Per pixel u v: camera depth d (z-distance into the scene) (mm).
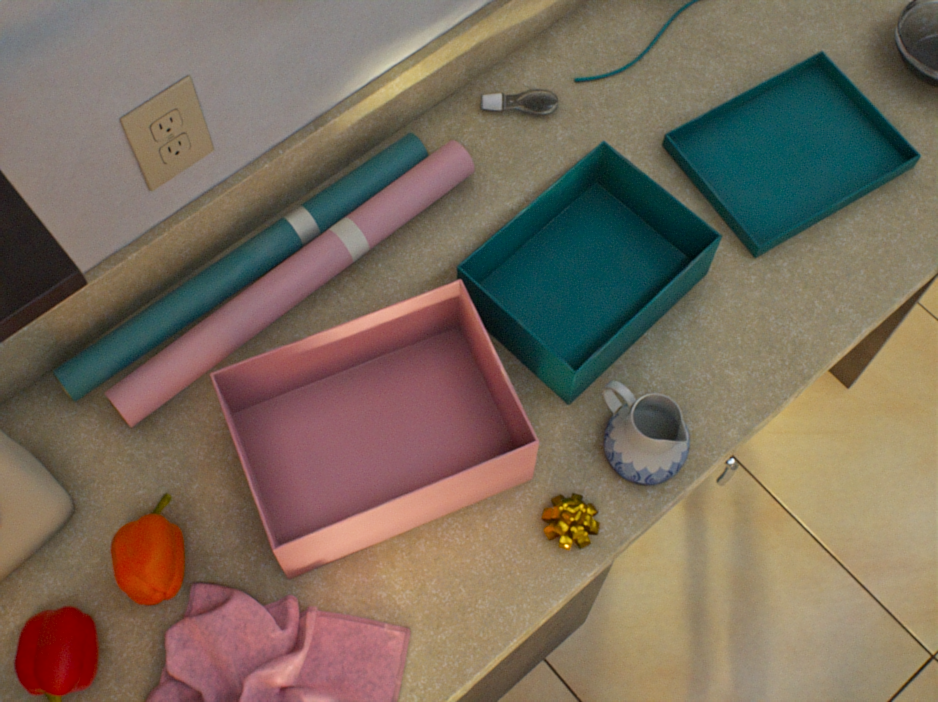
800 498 2150
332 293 1320
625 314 1304
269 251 1303
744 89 1449
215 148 1222
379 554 1185
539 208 1300
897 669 2012
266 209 1342
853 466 2178
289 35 1171
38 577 1175
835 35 1488
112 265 1222
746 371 1277
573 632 1934
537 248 1342
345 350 1230
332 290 1322
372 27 1259
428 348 1285
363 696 1116
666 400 1173
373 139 1393
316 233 1328
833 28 1493
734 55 1473
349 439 1237
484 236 1354
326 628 1150
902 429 2211
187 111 1139
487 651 1142
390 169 1352
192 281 1283
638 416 1247
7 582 1172
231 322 1253
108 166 1125
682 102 1440
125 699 1122
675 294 1278
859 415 2224
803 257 1342
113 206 1174
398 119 1400
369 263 1338
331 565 1180
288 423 1245
